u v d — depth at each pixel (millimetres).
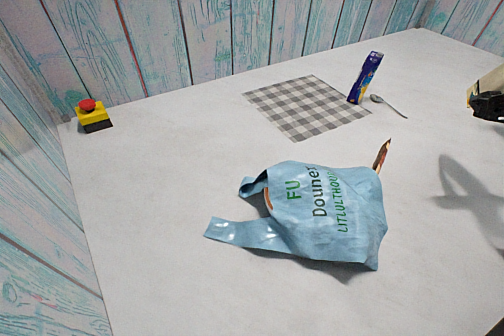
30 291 265
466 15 1134
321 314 440
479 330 423
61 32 641
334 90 903
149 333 420
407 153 701
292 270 490
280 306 448
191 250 515
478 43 1140
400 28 1251
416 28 1287
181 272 486
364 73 768
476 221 561
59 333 277
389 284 473
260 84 928
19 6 572
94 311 394
